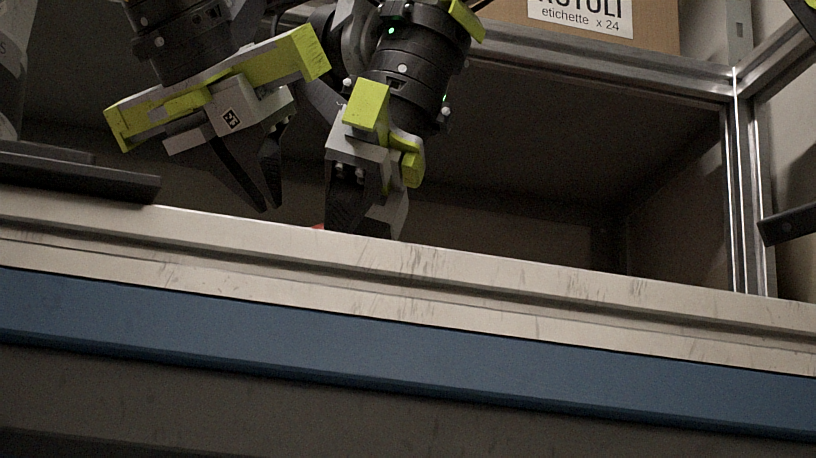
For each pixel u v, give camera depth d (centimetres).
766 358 88.8
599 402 83.5
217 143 129.7
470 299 85.2
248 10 131.9
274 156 129.7
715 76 222.8
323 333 80.1
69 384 76.5
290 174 254.4
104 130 247.5
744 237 215.7
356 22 139.7
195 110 130.1
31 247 78.2
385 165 129.0
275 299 81.2
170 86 127.2
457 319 83.9
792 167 230.5
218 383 78.8
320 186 257.8
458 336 82.2
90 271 78.7
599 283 87.0
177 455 77.7
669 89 220.4
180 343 77.7
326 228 129.6
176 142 130.5
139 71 232.3
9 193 78.7
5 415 75.1
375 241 83.8
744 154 219.7
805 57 213.3
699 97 223.5
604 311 87.4
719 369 86.2
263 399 79.2
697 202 253.0
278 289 81.4
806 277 223.8
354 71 139.9
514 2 234.3
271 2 133.0
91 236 80.0
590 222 267.3
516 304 86.0
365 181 128.4
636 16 240.5
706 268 248.0
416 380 80.8
